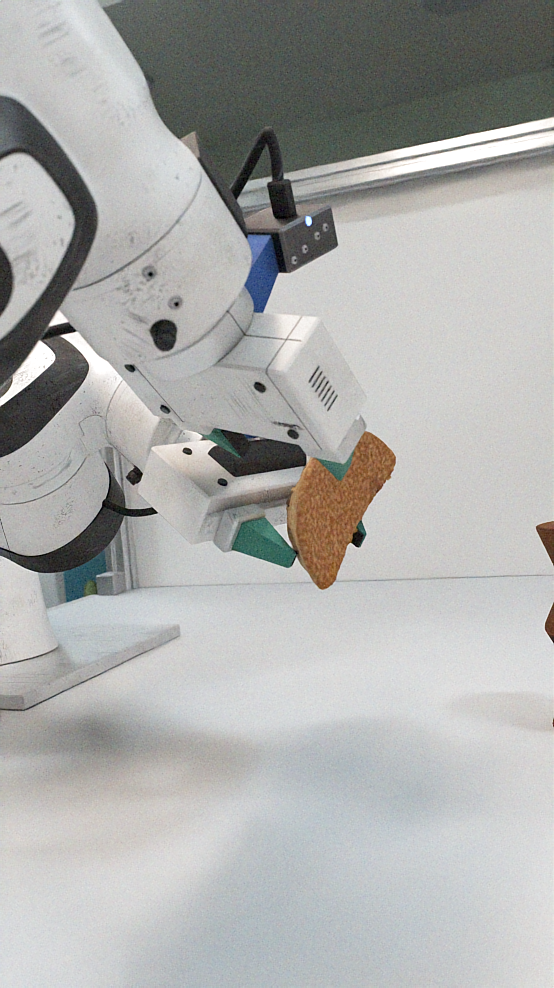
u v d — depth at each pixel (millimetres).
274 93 4808
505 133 1279
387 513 1430
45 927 433
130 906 447
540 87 4808
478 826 504
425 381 1391
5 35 290
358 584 1420
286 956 391
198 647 1053
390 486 1425
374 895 437
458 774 585
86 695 875
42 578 4082
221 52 4256
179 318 374
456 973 366
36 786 632
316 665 915
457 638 979
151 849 512
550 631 642
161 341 368
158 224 349
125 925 429
